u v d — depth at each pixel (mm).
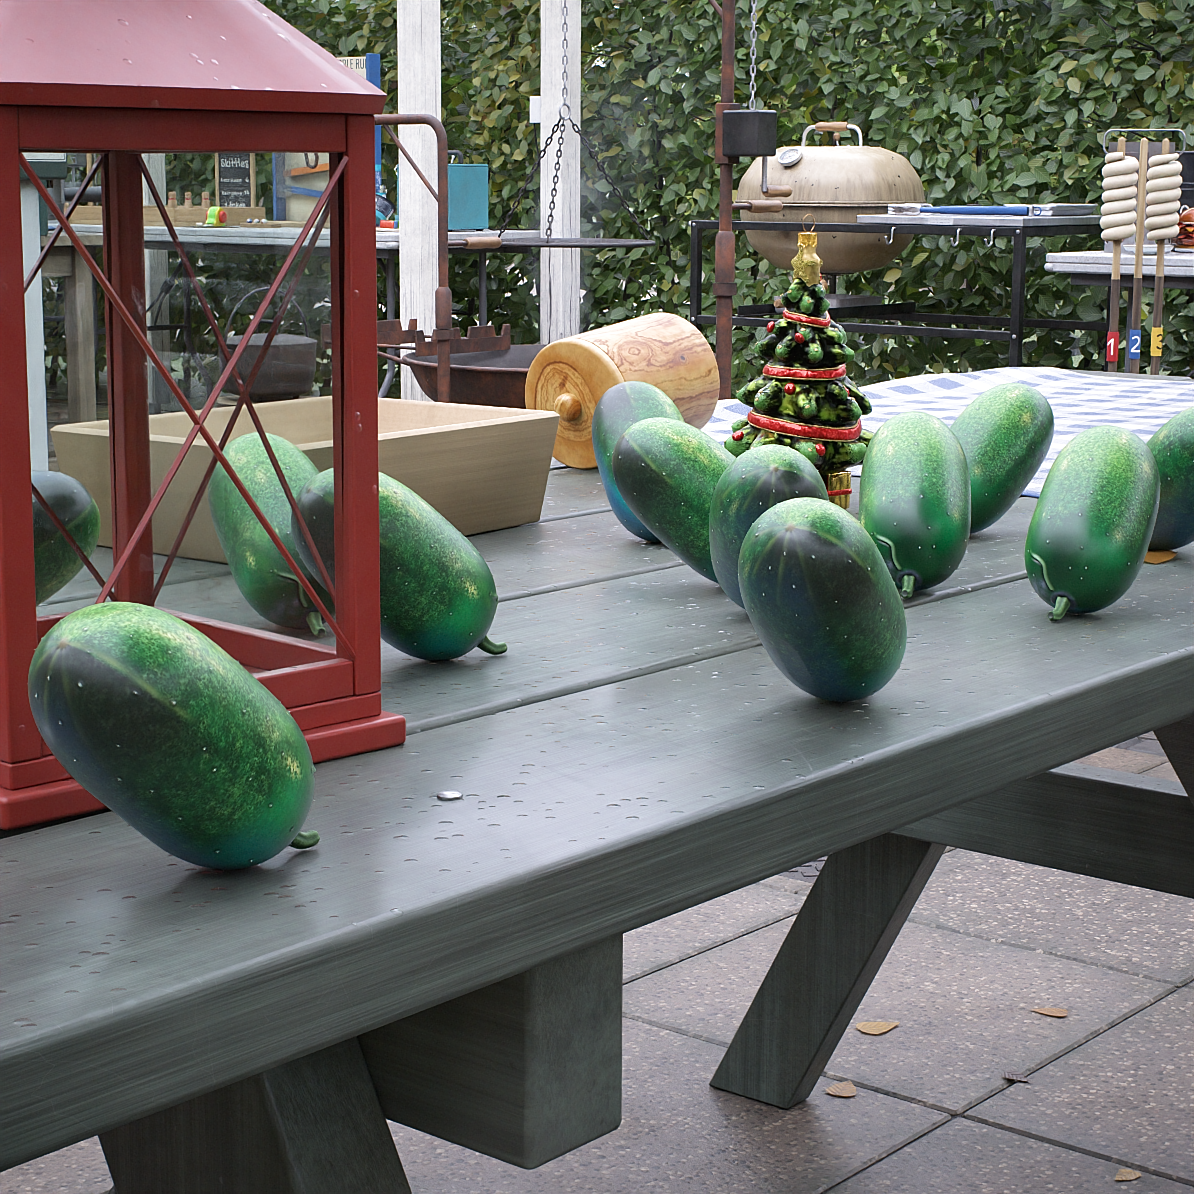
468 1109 695
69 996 540
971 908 3025
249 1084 691
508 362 5623
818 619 792
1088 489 1003
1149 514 1011
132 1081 538
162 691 588
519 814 695
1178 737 1802
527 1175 2215
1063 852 2071
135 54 679
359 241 744
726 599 1048
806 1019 2337
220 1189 707
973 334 6078
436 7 7045
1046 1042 2560
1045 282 6726
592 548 1188
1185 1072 2475
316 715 757
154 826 609
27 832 674
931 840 2159
